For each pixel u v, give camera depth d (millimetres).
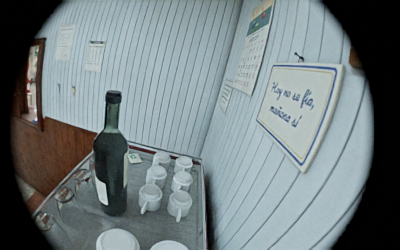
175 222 372
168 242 248
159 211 393
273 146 256
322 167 135
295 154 182
